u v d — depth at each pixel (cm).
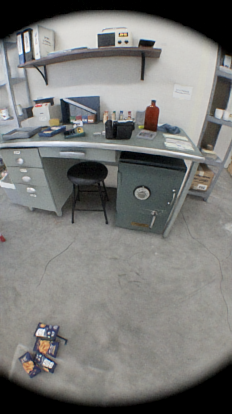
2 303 78.4
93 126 102.1
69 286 91.6
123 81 95.5
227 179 193.9
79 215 140.0
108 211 143.7
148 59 79.2
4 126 144.2
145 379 49.8
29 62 76.3
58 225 130.8
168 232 114.1
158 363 55.9
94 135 83.9
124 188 98.0
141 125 99.0
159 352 60.6
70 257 107.8
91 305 82.8
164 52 72.4
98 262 105.1
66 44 79.2
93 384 48.6
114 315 78.3
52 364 52.2
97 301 84.7
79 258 107.3
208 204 150.8
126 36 62.4
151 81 90.6
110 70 91.1
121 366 56.3
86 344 65.6
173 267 100.3
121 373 53.4
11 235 121.3
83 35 72.7
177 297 84.1
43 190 112.6
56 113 108.9
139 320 75.5
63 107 106.6
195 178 144.9
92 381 49.9
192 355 56.1
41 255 108.2
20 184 114.5
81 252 111.1
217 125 127.4
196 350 57.9
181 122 106.4
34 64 81.6
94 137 81.1
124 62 84.6
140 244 116.0
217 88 103.1
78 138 80.5
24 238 119.5
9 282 90.2
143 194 93.1
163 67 80.7
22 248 112.0
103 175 106.9
